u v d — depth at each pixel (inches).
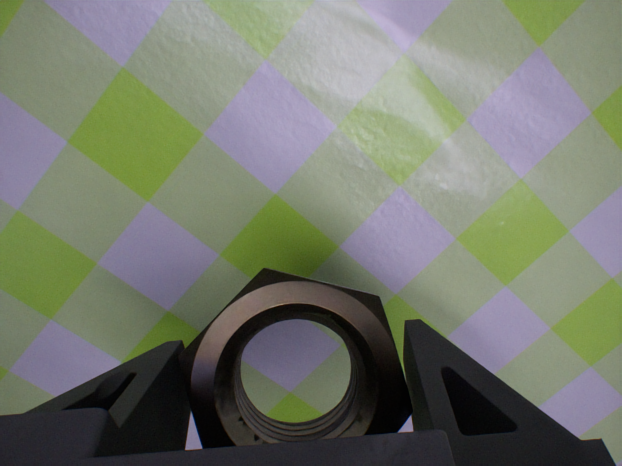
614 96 6.87
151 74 6.30
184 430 4.83
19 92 6.27
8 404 8.25
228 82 6.41
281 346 8.17
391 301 7.97
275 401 8.64
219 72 6.35
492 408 4.13
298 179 7.02
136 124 6.54
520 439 3.81
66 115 6.43
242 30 6.17
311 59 6.37
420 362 4.51
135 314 7.72
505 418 4.02
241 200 7.09
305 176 7.01
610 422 9.48
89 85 6.30
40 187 6.79
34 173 6.71
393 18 6.24
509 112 6.85
